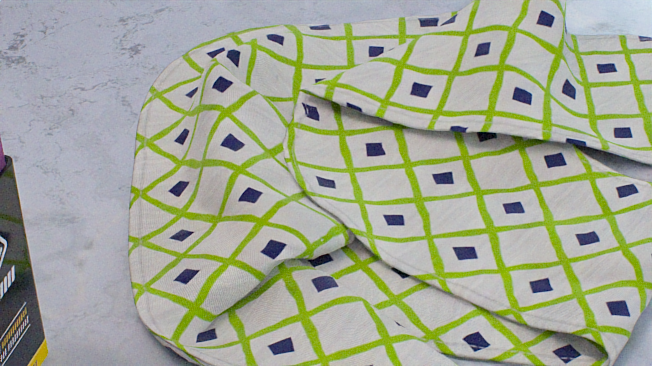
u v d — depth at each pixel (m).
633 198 0.623
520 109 0.652
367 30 0.720
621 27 0.723
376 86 0.671
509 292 0.590
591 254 0.601
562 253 0.604
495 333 0.577
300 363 0.558
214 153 0.631
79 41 0.729
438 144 0.654
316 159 0.647
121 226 0.632
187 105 0.683
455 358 0.572
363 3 0.744
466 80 0.668
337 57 0.704
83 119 0.685
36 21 0.743
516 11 0.686
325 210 0.618
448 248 0.608
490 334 0.577
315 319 0.571
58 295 0.603
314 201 0.619
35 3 0.754
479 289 0.591
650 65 0.695
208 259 0.593
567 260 0.600
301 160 0.642
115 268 0.614
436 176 0.641
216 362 0.557
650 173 0.645
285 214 0.601
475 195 0.631
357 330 0.565
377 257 0.610
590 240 0.608
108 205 0.642
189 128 0.665
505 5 0.691
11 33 0.736
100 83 0.704
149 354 0.579
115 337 0.586
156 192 0.643
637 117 0.669
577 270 0.595
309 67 0.698
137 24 0.738
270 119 0.649
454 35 0.689
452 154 0.650
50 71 0.712
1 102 0.696
